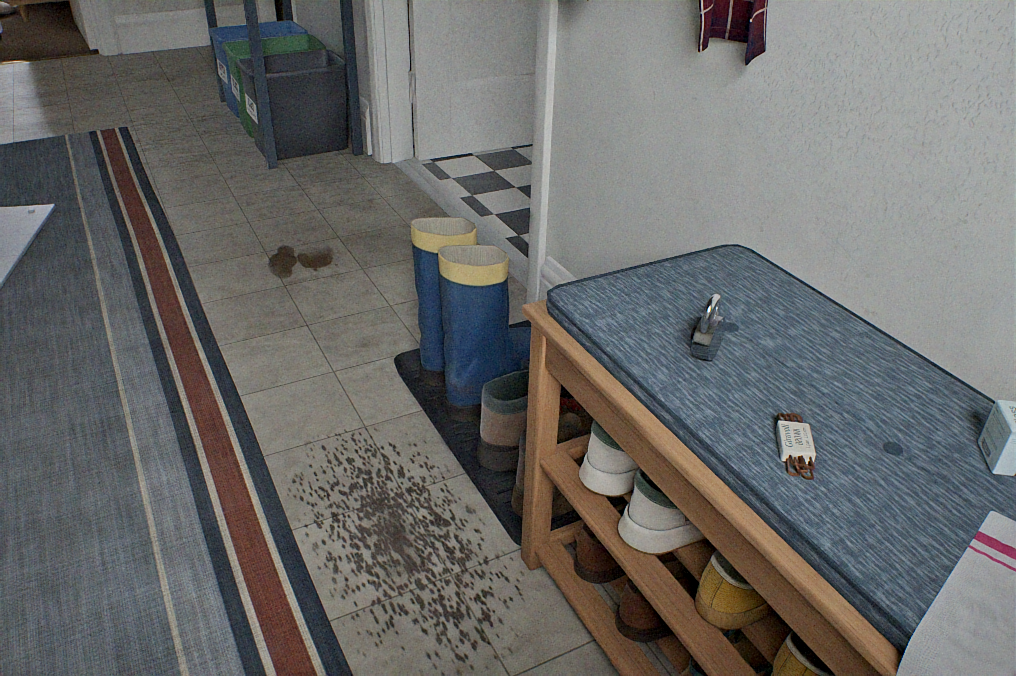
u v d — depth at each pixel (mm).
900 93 919
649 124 1353
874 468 745
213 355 1727
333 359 1733
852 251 1037
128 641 1136
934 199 913
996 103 821
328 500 1385
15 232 2163
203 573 1241
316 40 2860
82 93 3253
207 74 3501
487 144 2757
